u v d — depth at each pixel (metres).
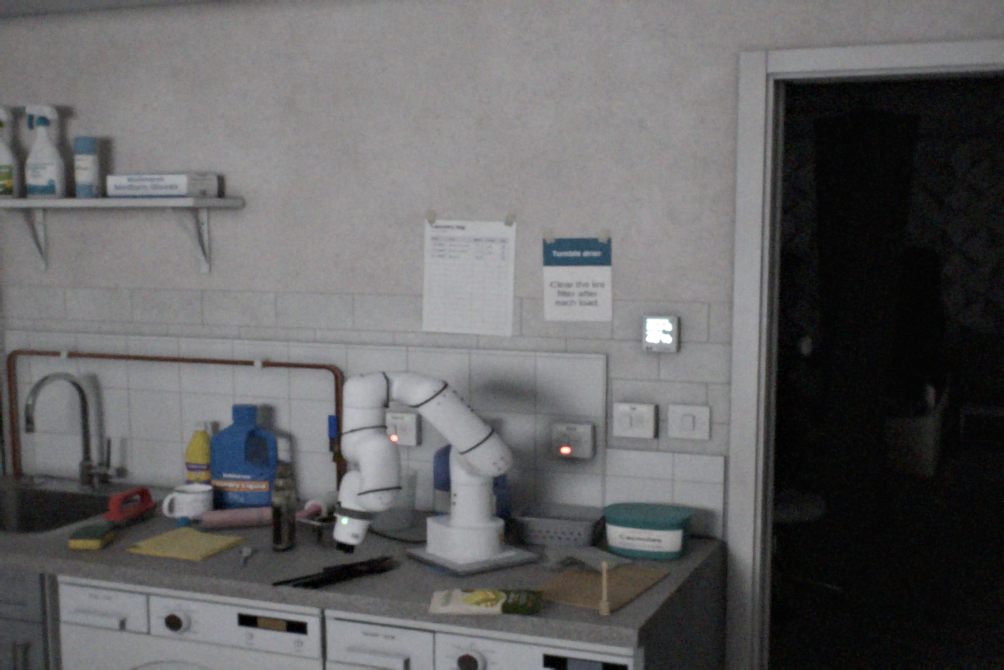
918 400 7.389
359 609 2.277
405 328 2.882
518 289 2.769
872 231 4.783
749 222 2.552
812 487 6.704
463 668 2.253
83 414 3.129
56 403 3.273
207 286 3.065
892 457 6.880
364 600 2.271
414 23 2.776
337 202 2.904
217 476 2.927
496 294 2.788
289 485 2.575
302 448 3.016
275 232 2.975
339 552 2.565
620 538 2.530
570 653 2.194
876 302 4.811
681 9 2.558
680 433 2.667
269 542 2.644
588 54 2.641
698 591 2.481
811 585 4.688
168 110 3.040
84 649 2.602
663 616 2.238
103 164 3.130
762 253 2.561
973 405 8.135
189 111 3.018
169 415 3.146
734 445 2.625
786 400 8.776
